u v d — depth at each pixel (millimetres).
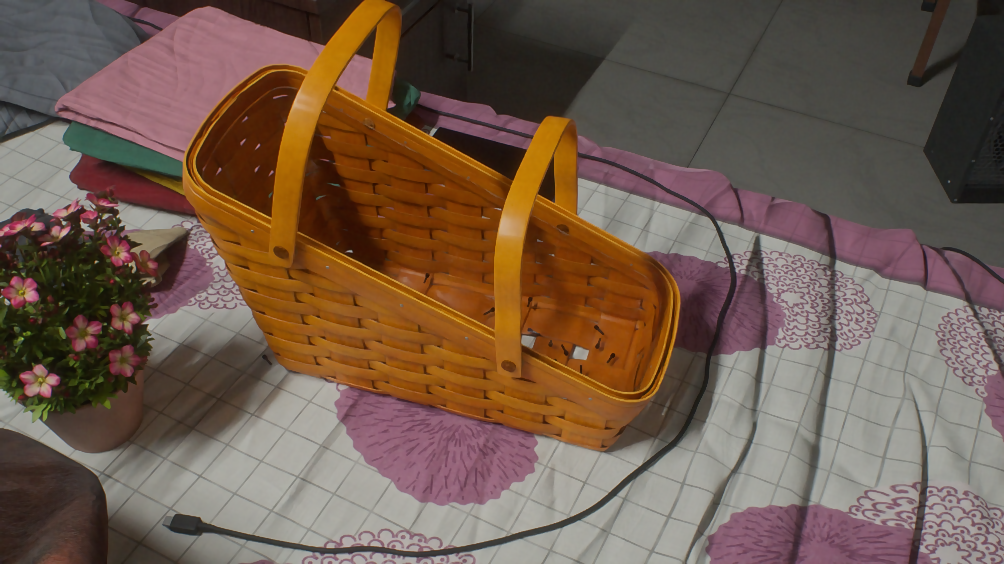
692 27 2255
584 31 2229
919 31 2273
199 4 1368
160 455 790
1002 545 753
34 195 1011
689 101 2045
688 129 1975
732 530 756
